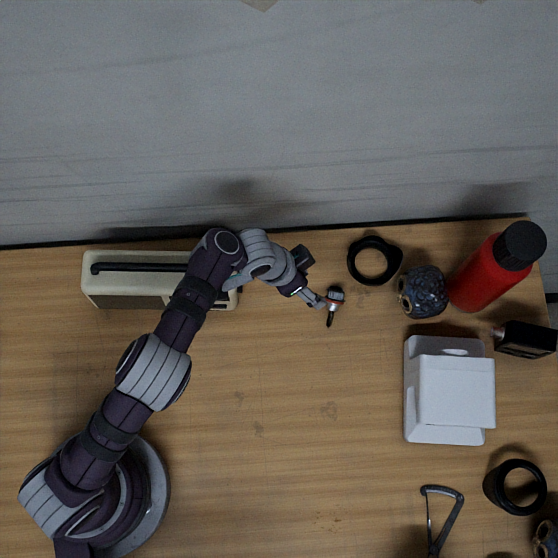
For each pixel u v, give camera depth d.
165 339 0.646
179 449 0.994
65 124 0.751
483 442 0.990
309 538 0.970
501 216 1.150
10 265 1.054
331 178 0.946
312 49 0.656
